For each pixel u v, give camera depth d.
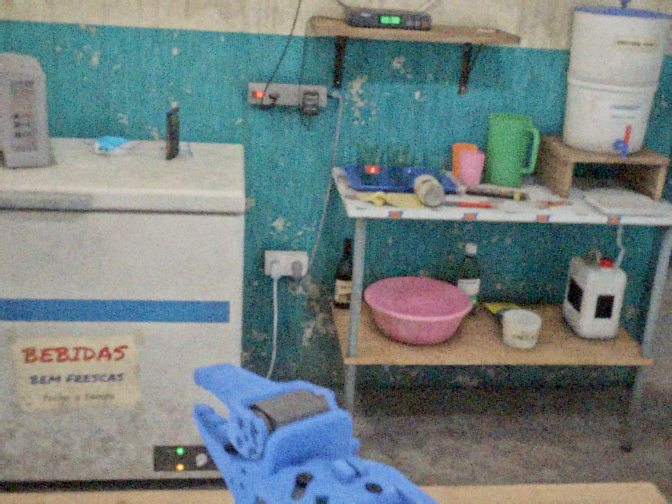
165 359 2.140
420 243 2.738
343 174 2.545
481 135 2.642
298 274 2.648
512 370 2.936
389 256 2.740
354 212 2.220
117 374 2.137
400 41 2.516
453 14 2.509
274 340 2.706
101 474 2.227
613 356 2.506
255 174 2.597
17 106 2.039
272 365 2.737
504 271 2.807
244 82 2.501
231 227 2.046
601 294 2.552
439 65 2.554
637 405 2.560
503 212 2.281
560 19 2.552
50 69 2.424
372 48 2.513
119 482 2.303
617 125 2.409
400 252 2.740
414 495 0.363
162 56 2.449
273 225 2.658
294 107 2.544
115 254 2.034
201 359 2.152
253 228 2.654
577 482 2.442
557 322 2.712
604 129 2.419
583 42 2.390
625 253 2.838
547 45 2.573
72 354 2.104
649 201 2.407
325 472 0.368
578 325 2.603
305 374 2.845
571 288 2.670
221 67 2.479
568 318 2.678
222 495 0.830
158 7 2.403
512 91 2.607
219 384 0.423
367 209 2.226
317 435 0.382
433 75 2.562
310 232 2.681
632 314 2.919
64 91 2.449
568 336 2.618
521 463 2.514
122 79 2.457
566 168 2.418
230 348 2.152
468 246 2.641
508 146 2.488
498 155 2.507
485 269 2.796
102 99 2.469
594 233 2.800
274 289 2.667
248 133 2.553
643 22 2.301
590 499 0.863
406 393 2.862
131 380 2.147
